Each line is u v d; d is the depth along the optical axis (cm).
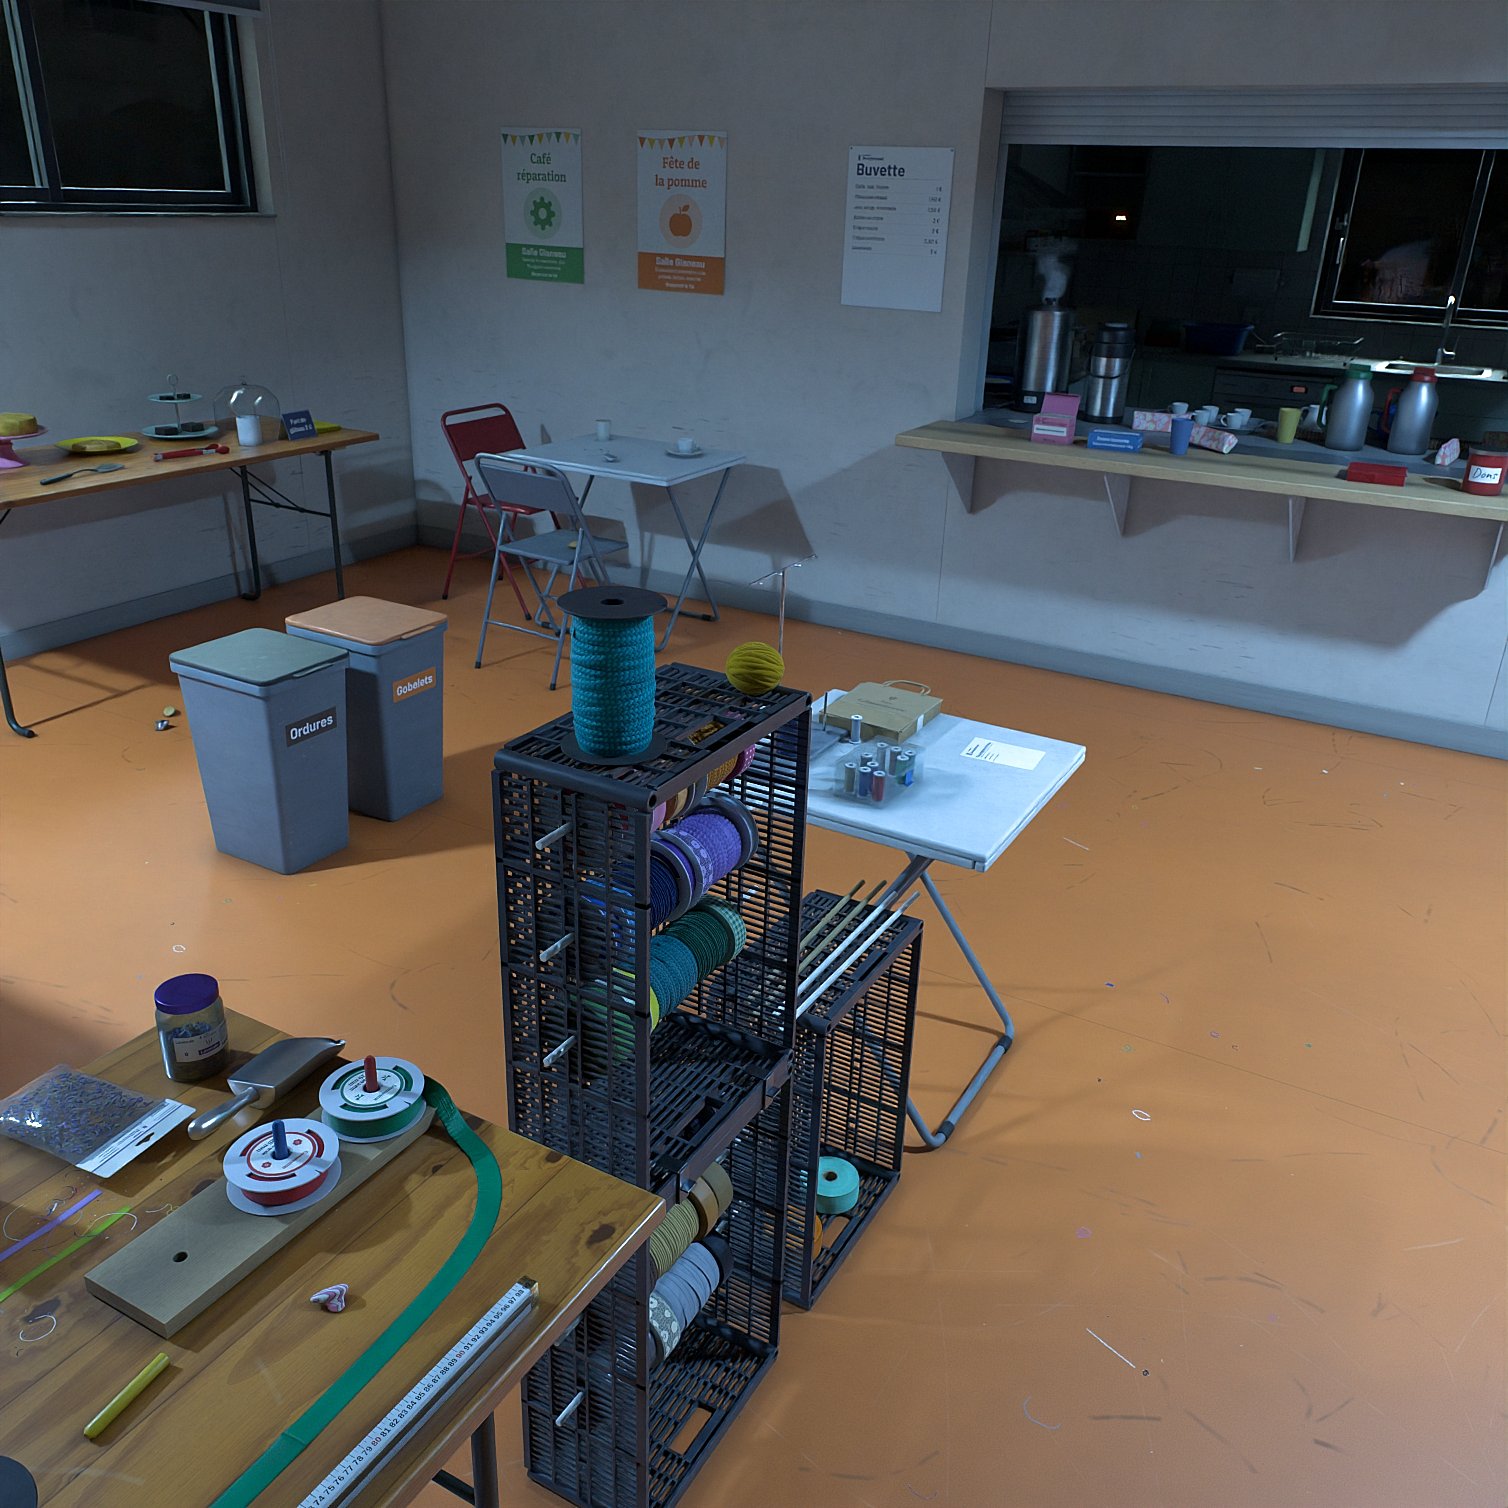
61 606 511.2
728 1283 213.9
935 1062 287.4
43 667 491.7
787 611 576.2
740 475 567.0
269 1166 133.3
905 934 225.5
